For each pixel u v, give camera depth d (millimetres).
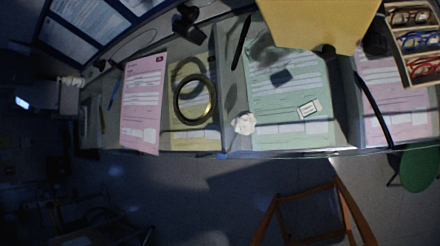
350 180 866
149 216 1761
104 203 2341
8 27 341
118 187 2074
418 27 139
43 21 420
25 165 2384
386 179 732
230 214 1279
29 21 389
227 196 1295
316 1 108
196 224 1439
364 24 107
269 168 1144
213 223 1353
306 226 988
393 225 651
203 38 376
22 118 2411
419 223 521
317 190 864
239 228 1237
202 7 403
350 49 162
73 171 3150
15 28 374
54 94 970
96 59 704
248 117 310
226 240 1289
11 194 3352
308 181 1008
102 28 519
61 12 406
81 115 750
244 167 1234
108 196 2220
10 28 354
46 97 912
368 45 123
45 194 4351
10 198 3272
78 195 3069
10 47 457
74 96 1100
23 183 3911
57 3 364
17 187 3653
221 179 1324
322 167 967
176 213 1555
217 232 1332
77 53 648
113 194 2159
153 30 495
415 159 474
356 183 843
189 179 1475
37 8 351
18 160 2245
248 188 1214
